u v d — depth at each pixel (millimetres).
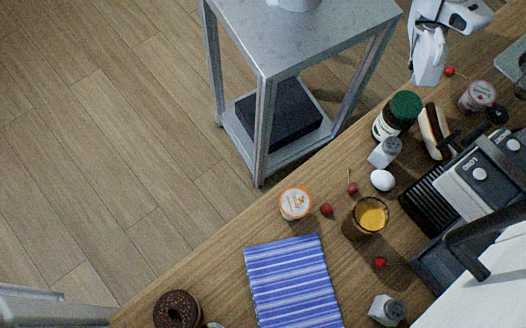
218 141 1958
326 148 990
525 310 206
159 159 1912
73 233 1775
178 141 1948
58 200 1822
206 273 873
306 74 2111
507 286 248
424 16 721
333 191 950
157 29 2164
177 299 781
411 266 884
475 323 238
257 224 915
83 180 1860
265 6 1099
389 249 910
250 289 866
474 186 685
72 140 1924
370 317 858
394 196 953
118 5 2206
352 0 1120
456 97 1054
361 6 1114
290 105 1760
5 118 1947
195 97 2034
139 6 2210
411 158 989
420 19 770
